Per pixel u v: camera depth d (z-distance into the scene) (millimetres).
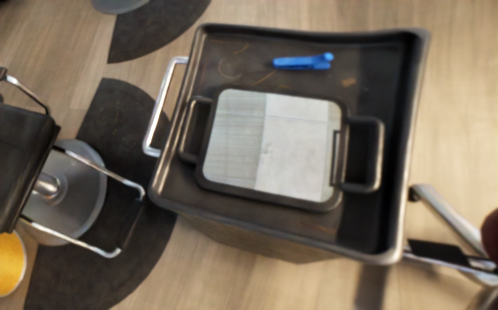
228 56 566
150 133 592
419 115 873
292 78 473
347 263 834
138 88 1669
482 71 854
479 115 819
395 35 379
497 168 769
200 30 598
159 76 1623
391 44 390
